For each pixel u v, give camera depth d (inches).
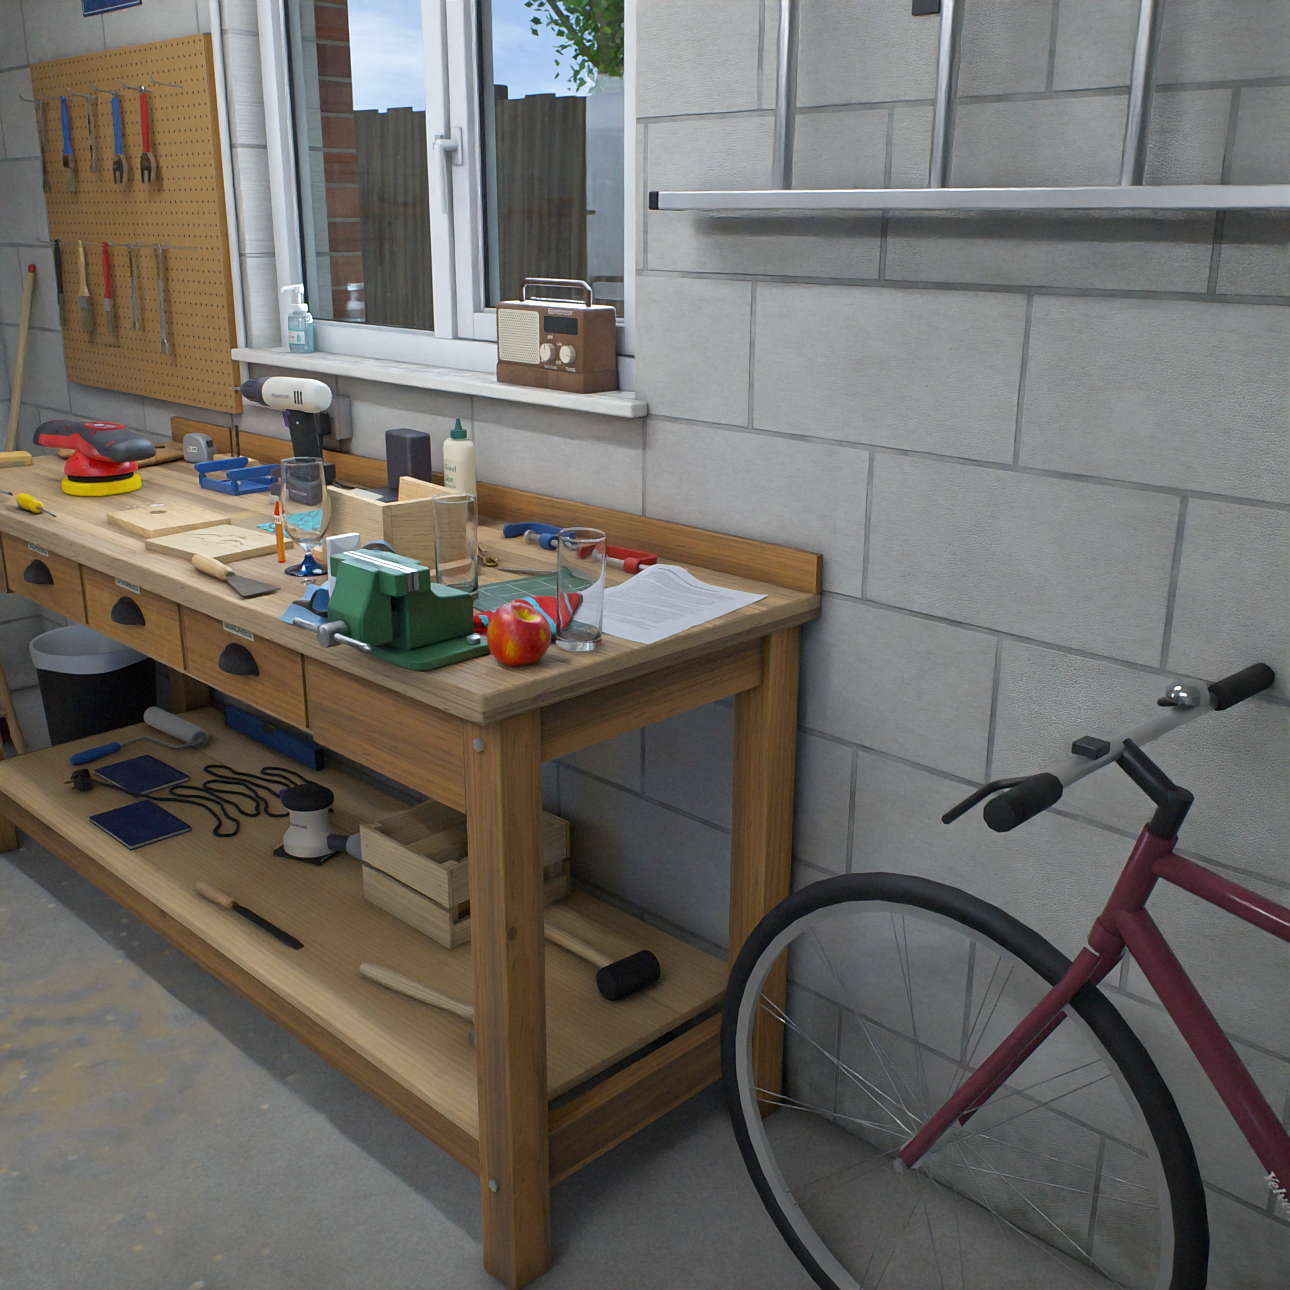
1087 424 65.70
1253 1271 69.03
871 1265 76.40
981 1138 79.75
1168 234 61.06
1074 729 69.72
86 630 143.54
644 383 86.15
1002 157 65.88
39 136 137.86
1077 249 64.20
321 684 75.00
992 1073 59.73
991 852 74.94
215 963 94.09
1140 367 63.26
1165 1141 56.32
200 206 118.43
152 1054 95.27
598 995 86.43
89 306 135.56
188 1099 90.45
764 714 79.66
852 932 83.50
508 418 96.35
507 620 65.10
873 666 78.03
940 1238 78.45
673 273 82.45
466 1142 75.11
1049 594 69.09
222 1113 89.05
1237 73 57.60
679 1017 84.25
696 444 84.10
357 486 110.03
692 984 87.72
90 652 144.19
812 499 78.59
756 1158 74.75
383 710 71.03
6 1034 97.51
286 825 110.28
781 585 80.71
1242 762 63.82
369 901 98.13
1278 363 58.91
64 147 131.70
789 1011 88.94
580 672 66.48
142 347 131.74
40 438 109.39
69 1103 89.98
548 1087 77.27
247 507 101.93
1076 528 67.27
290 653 76.71
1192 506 62.92
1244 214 58.60
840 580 78.40
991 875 75.27
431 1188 82.28
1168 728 57.39
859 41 70.07
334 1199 81.32
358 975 88.57
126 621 89.53
